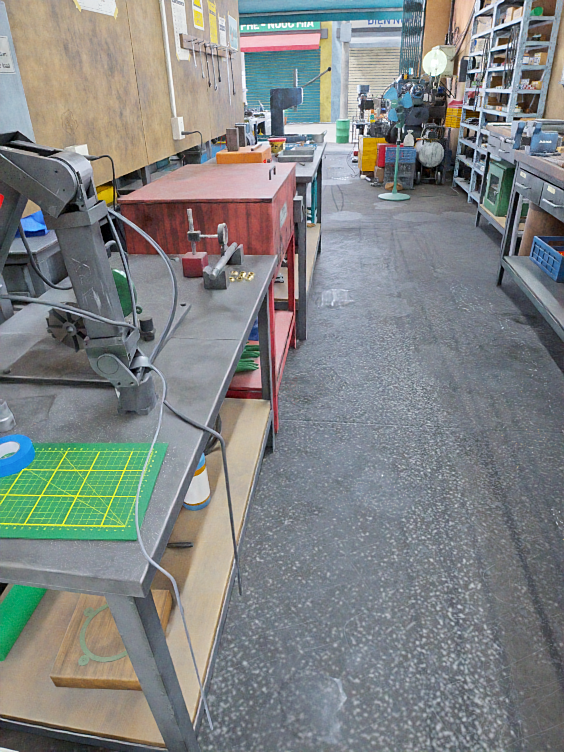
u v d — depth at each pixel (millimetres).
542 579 1328
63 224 622
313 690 1102
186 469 674
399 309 2941
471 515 1542
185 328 1063
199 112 2559
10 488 643
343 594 1318
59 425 769
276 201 1560
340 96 15869
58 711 875
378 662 1153
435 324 2750
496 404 2063
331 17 9489
